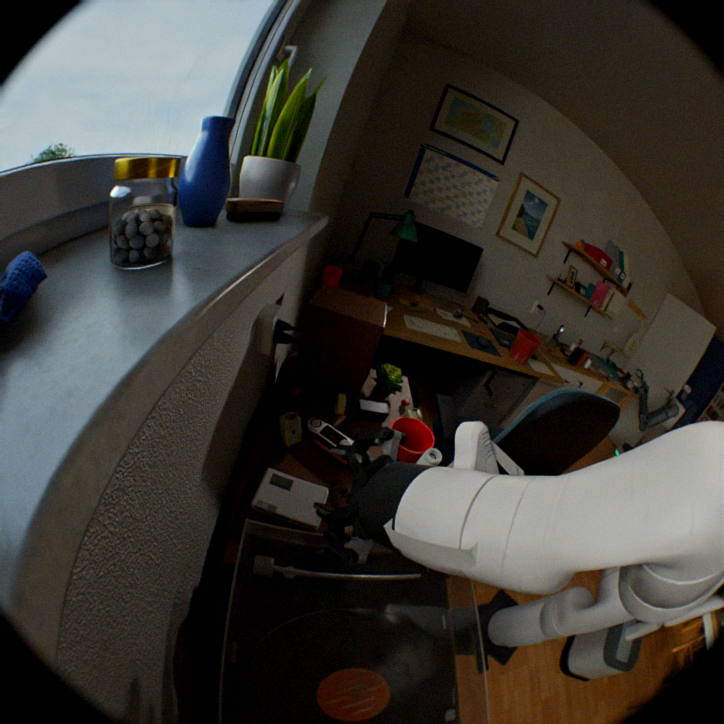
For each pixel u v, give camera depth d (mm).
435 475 155
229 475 453
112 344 83
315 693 117
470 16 462
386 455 226
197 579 250
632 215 1363
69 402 52
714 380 1848
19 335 50
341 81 416
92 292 103
